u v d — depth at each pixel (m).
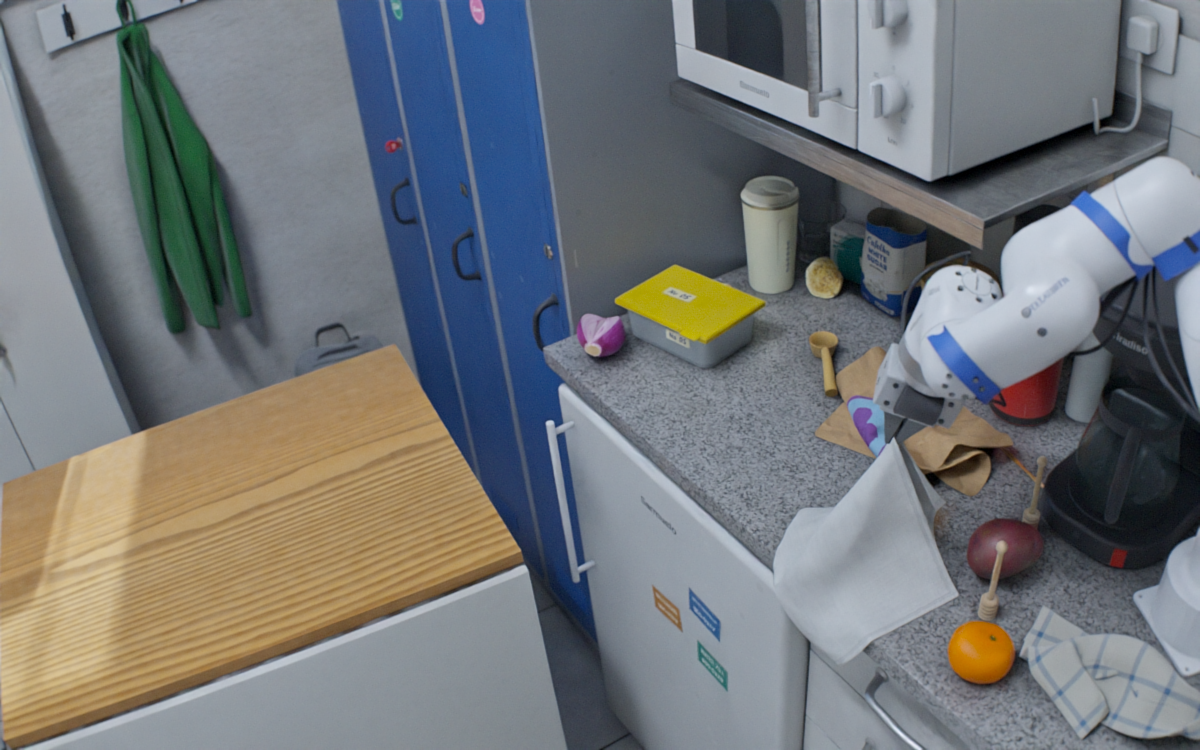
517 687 1.494
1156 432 1.014
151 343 2.438
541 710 1.546
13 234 1.701
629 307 1.525
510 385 1.979
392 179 2.154
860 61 1.050
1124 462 0.997
